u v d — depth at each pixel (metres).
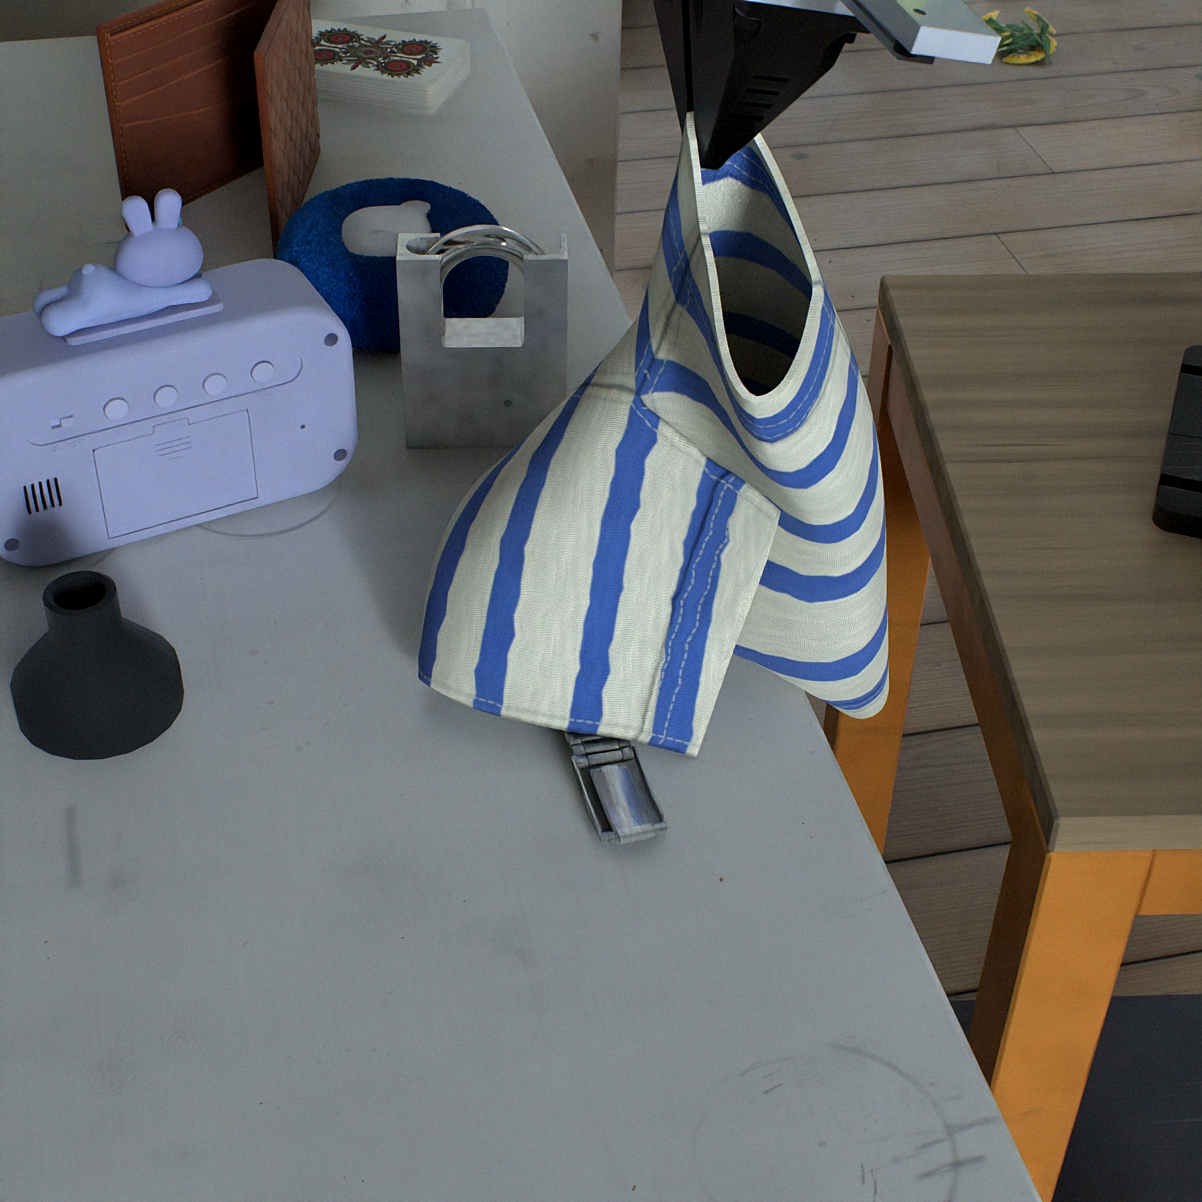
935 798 1.626
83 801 0.575
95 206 0.862
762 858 0.562
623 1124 0.490
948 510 0.764
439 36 1.014
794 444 0.506
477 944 0.535
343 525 0.683
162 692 0.593
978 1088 0.501
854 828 0.573
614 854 0.562
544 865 0.559
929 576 1.860
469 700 0.593
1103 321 0.864
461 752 0.594
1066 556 0.729
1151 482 0.768
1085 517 0.749
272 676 0.620
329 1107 0.492
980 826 1.601
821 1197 0.475
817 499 0.529
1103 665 0.681
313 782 0.583
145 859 0.557
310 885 0.551
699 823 0.573
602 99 1.419
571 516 0.570
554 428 0.577
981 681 0.723
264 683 0.617
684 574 0.575
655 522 0.566
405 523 0.685
